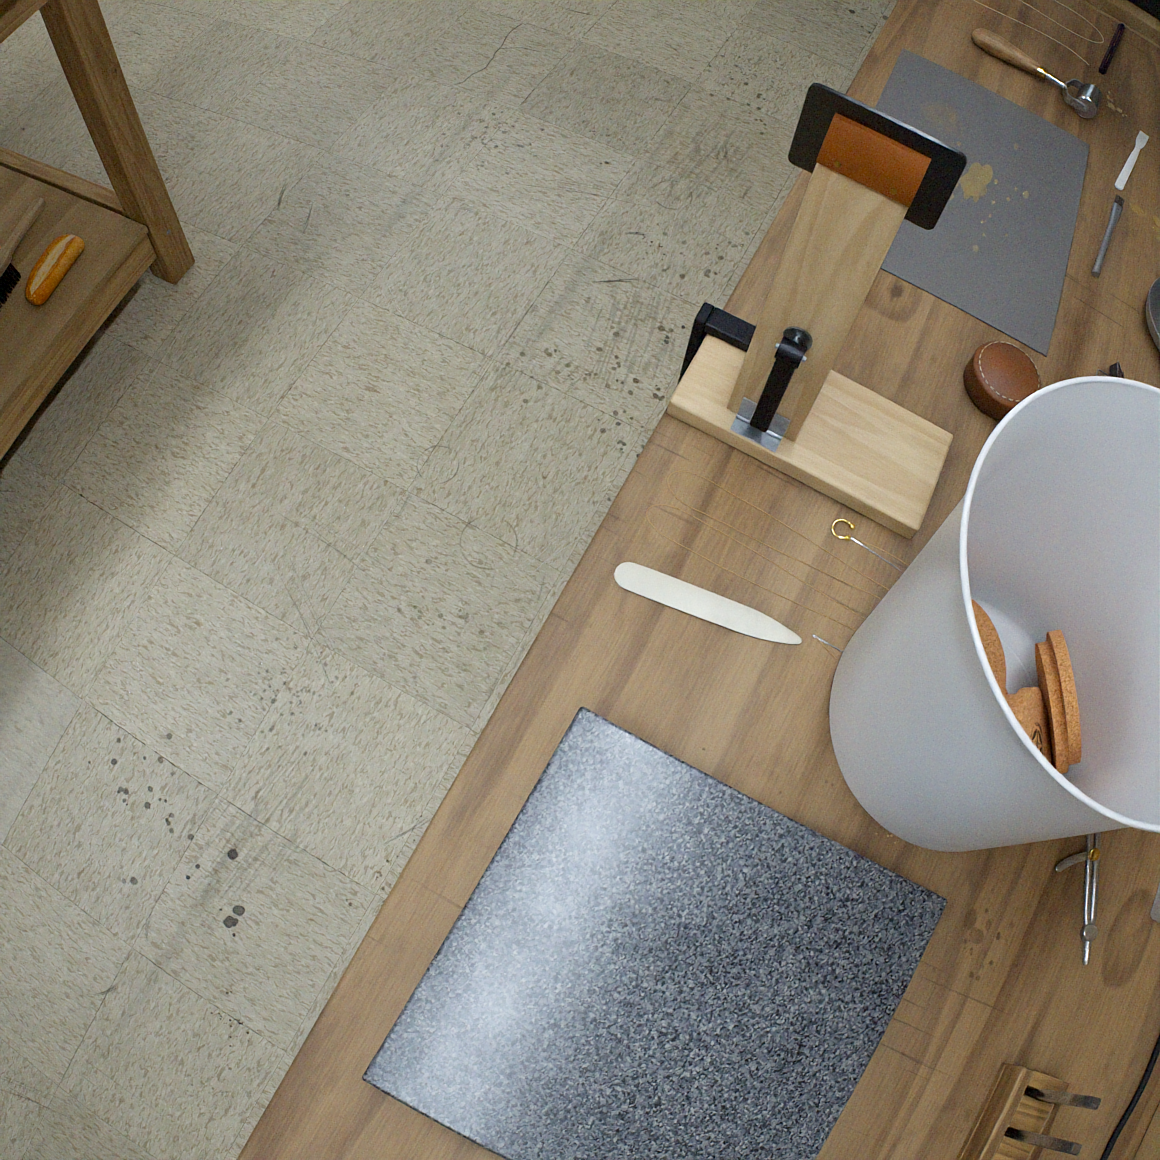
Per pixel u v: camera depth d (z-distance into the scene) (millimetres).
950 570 480
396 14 2202
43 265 1597
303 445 1759
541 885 641
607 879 644
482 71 2125
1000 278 878
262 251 1912
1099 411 507
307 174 1991
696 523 772
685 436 799
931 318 856
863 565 766
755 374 726
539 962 623
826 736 717
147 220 1679
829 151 528
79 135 2040
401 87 2098
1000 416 812
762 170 2045
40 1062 1342
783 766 708
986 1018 642
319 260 1907
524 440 1779
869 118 506
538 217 1964
